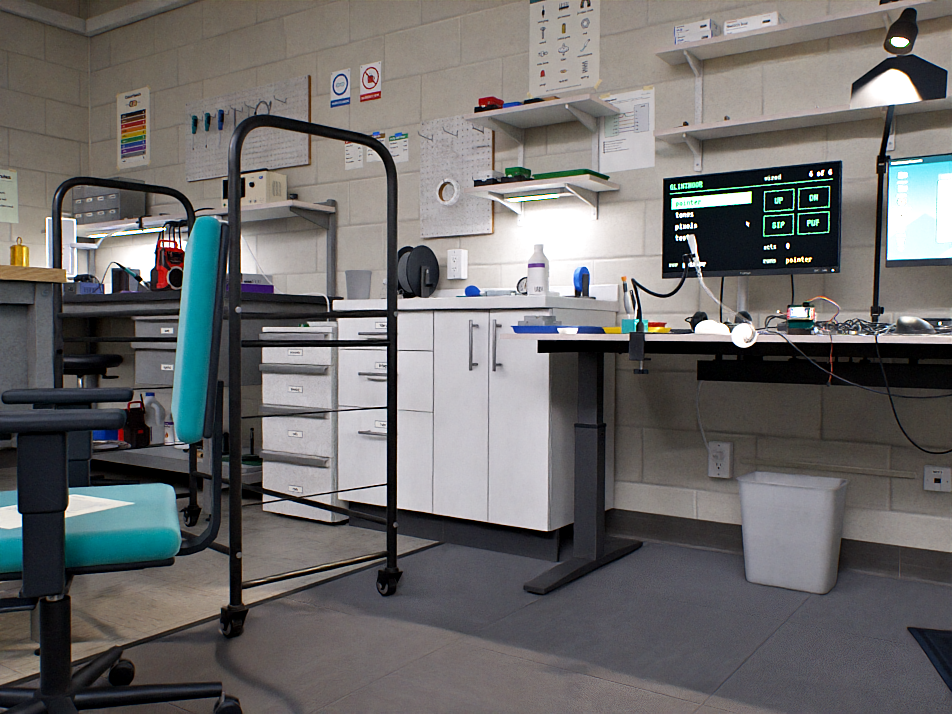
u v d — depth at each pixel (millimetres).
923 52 2554
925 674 1881
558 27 3242
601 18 3141
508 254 3392
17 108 4649
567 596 2425
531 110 3054
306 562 2768
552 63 3260
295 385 3331
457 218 3498
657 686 1809
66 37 4866
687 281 2981
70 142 4899
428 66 3593
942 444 2549
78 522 1393
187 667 1896
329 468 3239
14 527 1354
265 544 2999
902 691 1791
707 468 2956
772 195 2575
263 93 4127
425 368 2994
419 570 2682
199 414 1393
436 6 3563
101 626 2157
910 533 2603
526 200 3340
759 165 2832
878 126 2627
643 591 2477
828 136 2710
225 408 4374
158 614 2251
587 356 2666
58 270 1936
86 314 2689
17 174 4657
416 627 2163
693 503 2987
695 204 2710
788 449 2801
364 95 3794
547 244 3291
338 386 3230
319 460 3231
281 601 2365
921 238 2353
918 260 2358
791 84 2769
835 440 2722
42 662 1494
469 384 2890
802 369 2517
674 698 1750
